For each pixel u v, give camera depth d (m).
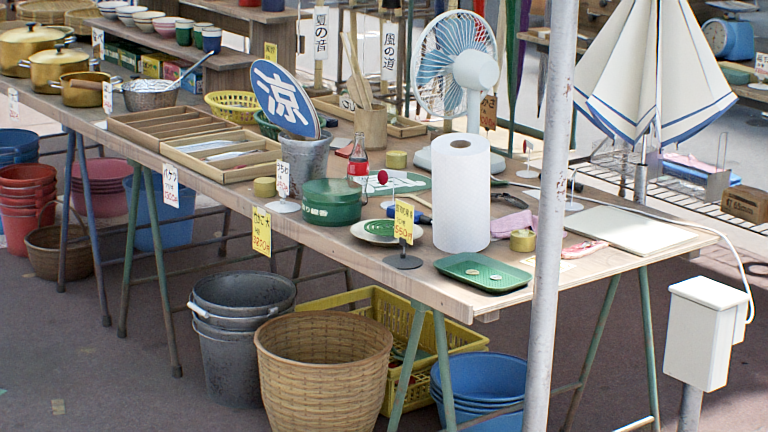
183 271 4.052
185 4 4.780
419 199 3.197
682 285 2.904
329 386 3.218
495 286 2.665
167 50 4.226
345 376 3.220
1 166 4.744
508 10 5.452
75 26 4.916
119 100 4.080
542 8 8.894
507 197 3.197
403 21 5.996
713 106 3.039
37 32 4.368
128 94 3.910
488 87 3.343
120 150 3.615
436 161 2.790
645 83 3.098
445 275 2.731
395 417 2.950
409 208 2.745
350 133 3.781
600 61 3.176
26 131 4.974
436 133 3.702
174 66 4.292
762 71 4.395
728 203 4.662
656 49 3.192
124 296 3.949
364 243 2.901
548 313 2.529
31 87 4.169
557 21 2.361
